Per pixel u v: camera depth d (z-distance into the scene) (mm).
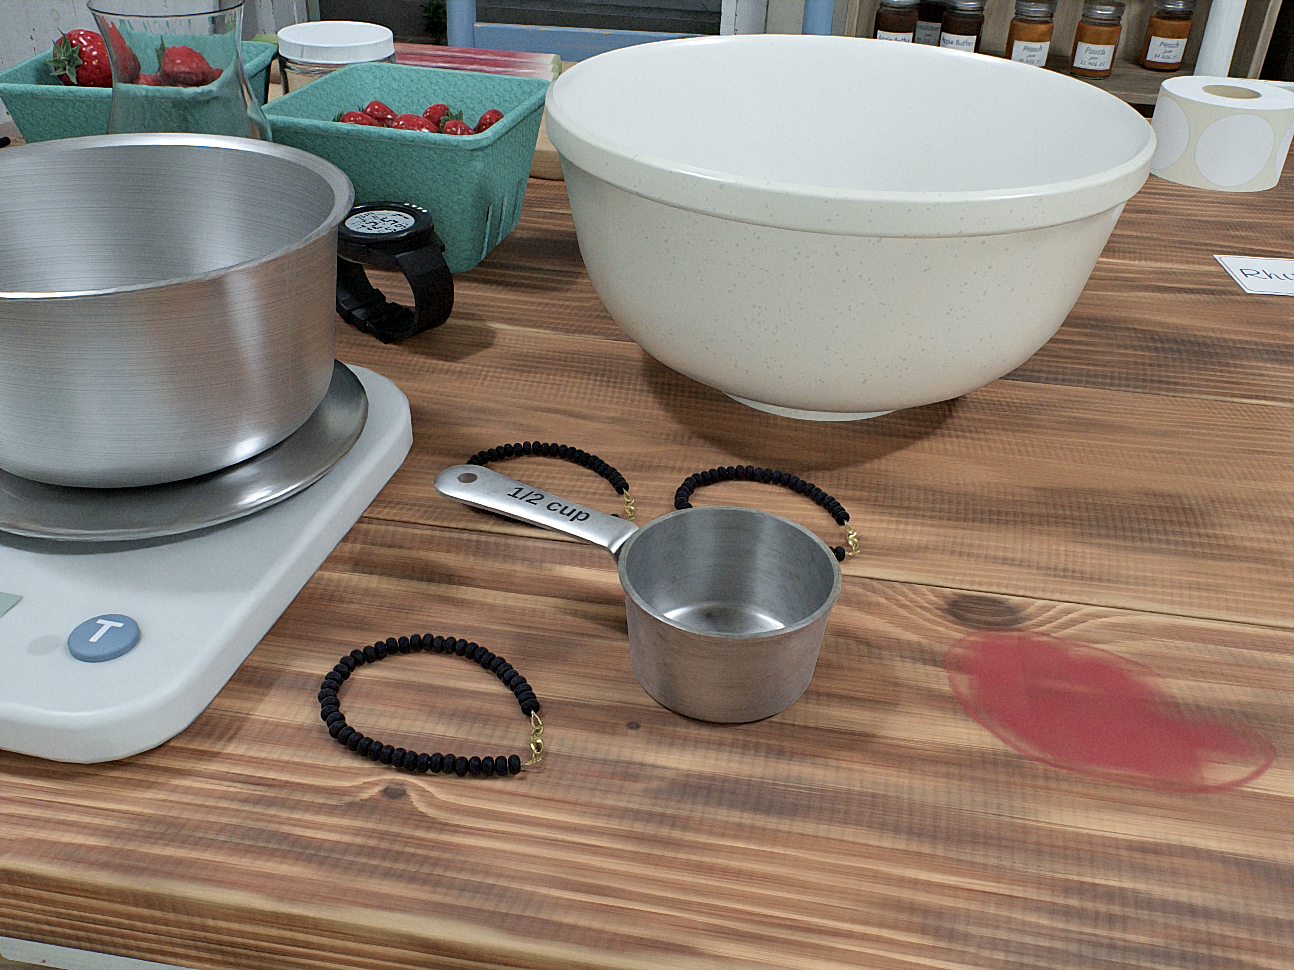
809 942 303
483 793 342
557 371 570
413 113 730
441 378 559
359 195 642
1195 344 622
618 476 480
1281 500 493
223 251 490
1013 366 495
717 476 486
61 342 355
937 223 410
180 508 400
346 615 408
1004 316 455
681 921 307
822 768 355
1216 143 830
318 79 688
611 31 1217
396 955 309
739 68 616
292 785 342
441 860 321
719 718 366
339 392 473
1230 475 509
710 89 614
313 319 412
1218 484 502
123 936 324
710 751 359
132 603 372
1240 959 303
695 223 434
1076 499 488
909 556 450
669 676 363
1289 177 878
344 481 436
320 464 428
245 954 319
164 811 332
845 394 472
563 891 314
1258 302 673
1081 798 348
